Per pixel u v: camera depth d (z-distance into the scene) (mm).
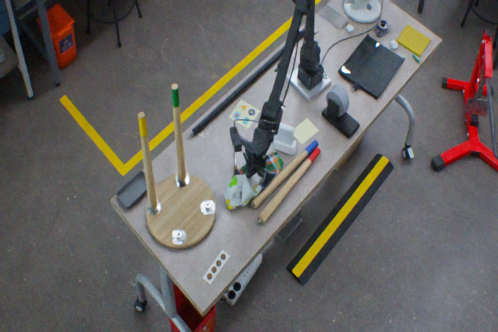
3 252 3162
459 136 3689
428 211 3373
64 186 3416
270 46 4091
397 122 3739
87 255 3171
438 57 4083
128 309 3007
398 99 3416
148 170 2254
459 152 3563
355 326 2982
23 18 4115
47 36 3594
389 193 3437
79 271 3117
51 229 3254
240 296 3065
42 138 3610
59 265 3132
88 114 3723
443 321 2998
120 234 3249
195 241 2339
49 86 3853
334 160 2599
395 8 3182
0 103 3766
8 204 3336
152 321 2976
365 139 3656
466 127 3732
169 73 3931
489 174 3528
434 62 4053
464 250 3233
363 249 3230
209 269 2296
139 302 2965
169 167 2560
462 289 3100
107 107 3758
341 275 3141
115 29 4165
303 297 3068
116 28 3988
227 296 3017
